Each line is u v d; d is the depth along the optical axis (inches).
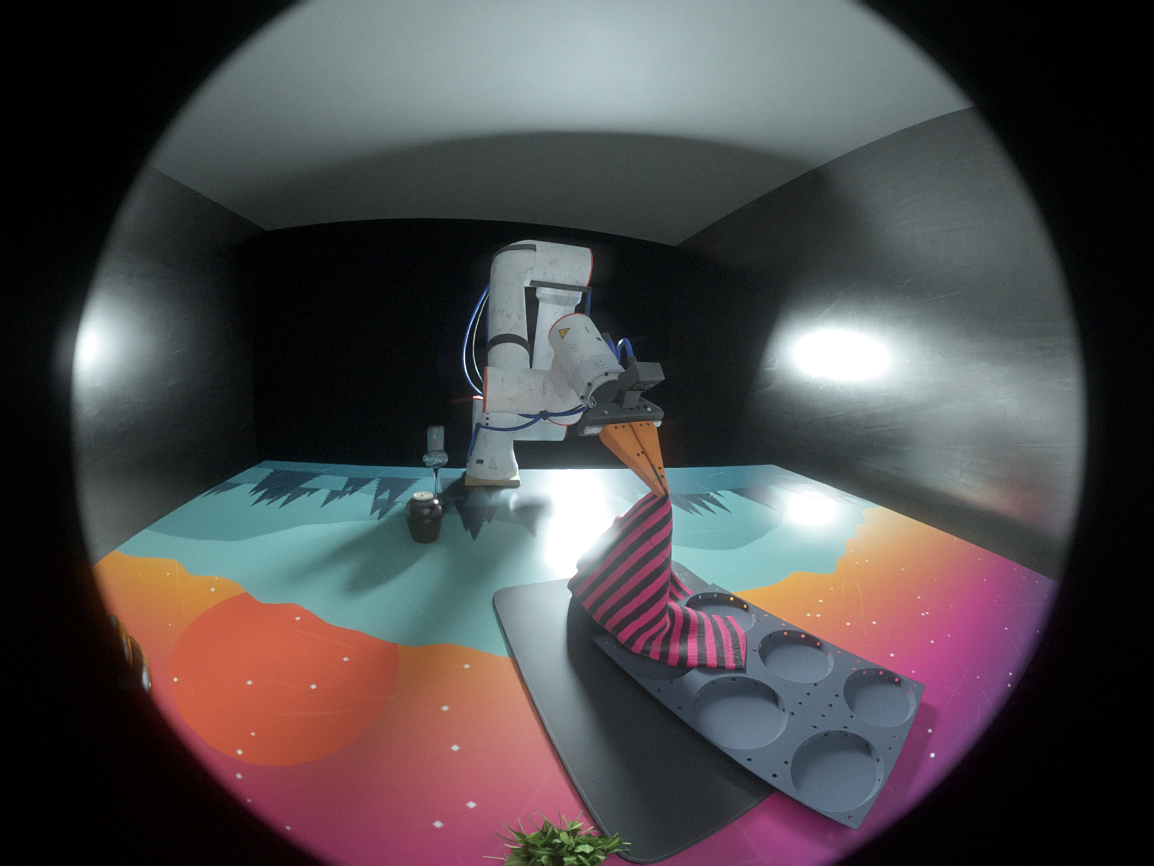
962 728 4.94
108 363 27.06
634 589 15.50
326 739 7.34
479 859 4.57
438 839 4.97
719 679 12.22
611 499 35.89
